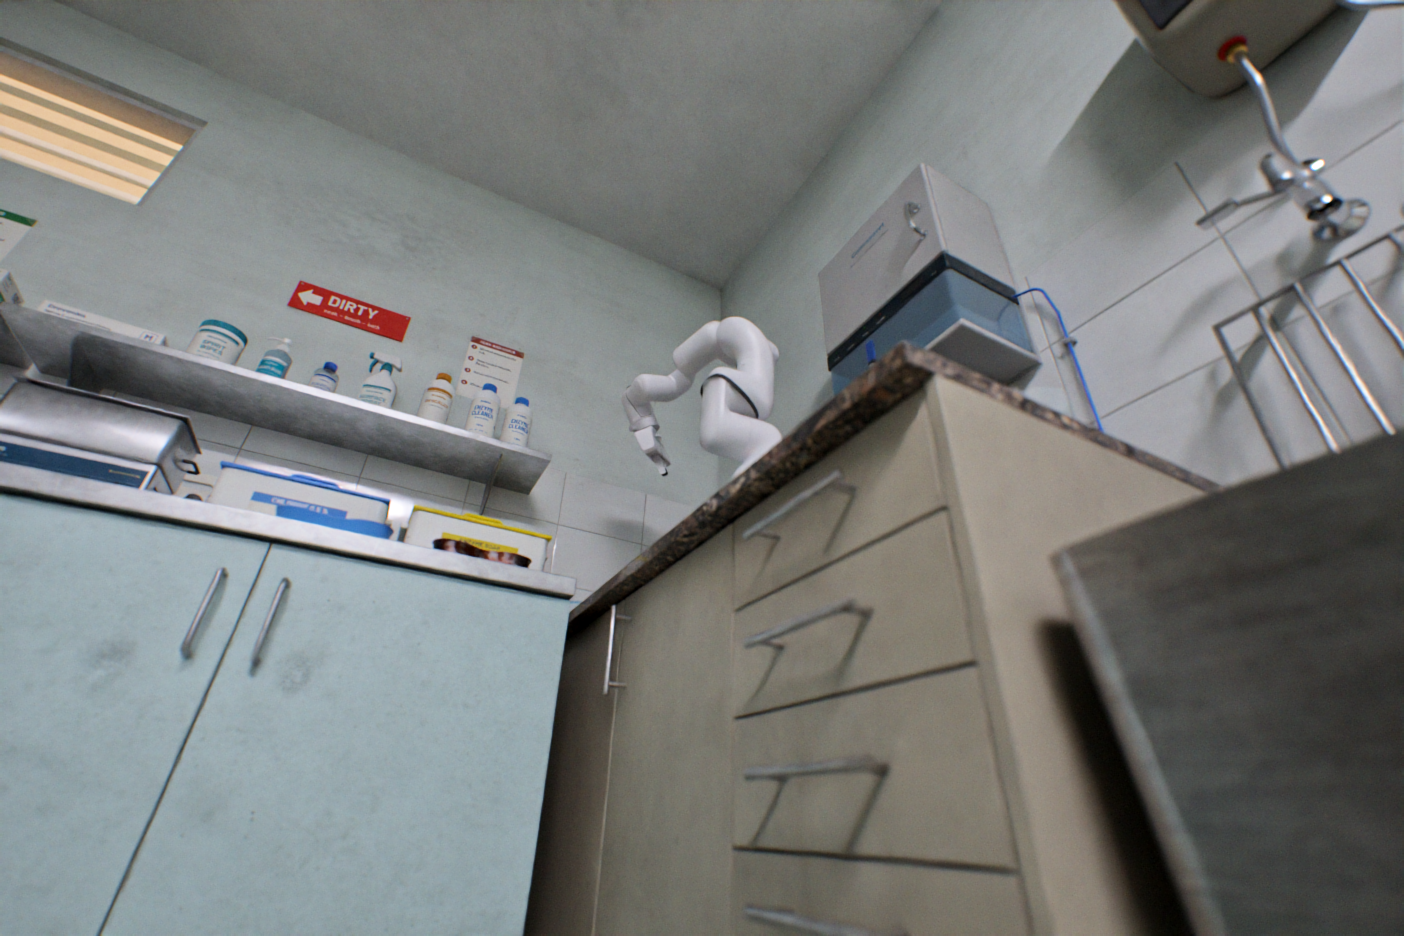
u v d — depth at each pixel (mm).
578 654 1464
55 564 932
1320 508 360
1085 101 1308
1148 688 415
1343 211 829
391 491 1812
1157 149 1130
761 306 2507
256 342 1828
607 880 997
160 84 2065
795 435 776
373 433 1727
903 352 630
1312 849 333
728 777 771
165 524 1016
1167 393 990
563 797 1289
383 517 1318
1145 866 460
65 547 946
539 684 1178
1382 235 778
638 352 2536
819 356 1998
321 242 2079
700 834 792
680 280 2866
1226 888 360
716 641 893
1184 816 384
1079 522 639
